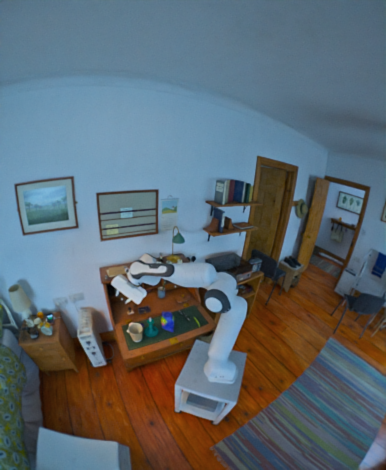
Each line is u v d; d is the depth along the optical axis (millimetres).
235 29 489
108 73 920
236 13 375
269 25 406
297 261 2883
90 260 1427
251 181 2020
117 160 1269
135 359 1465
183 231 1801
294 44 485
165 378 1472
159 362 1645
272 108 1515
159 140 1369
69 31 375
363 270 2212
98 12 315
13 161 847
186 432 954
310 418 910
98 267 1485
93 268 1463
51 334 1093
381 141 1183
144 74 1019
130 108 1158
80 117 1006
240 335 2054
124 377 1409
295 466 479
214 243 2064
